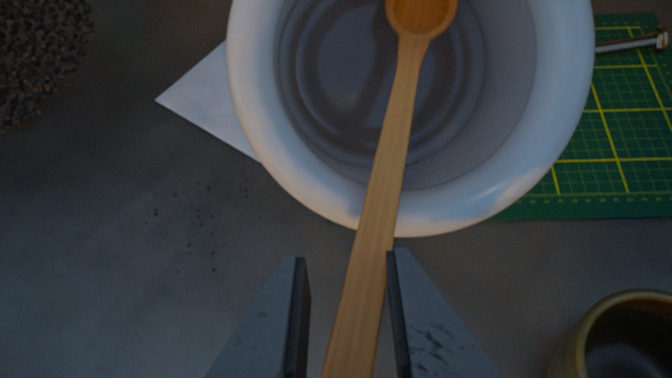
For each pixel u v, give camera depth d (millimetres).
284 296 107
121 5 573
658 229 378
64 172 450
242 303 372
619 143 417
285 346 97
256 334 98
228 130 458
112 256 401
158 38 537
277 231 402
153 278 388
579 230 383
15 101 416
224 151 449
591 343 321
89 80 511
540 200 394
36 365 358
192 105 478
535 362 334
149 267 393
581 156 413
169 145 457
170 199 426
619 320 308
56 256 404
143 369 351
